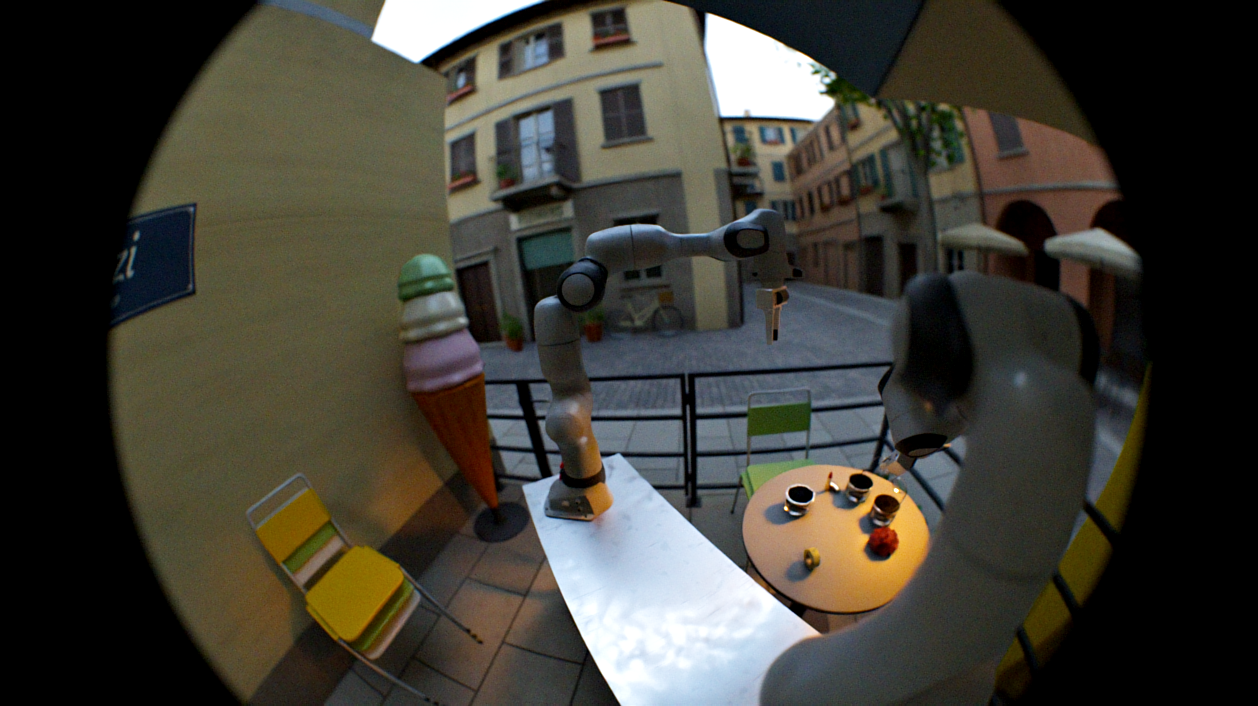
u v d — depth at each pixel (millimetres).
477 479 1551
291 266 721
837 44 375
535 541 1592
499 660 826
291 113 446
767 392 1391
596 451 815
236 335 485
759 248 633
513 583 1280
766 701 125
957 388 119
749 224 627
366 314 1170
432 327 1224
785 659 153
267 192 505
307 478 758
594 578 610
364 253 1122
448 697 576
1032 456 51
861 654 105
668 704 296
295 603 451
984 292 111
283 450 668
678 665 376
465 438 1423
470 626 982
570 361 713
